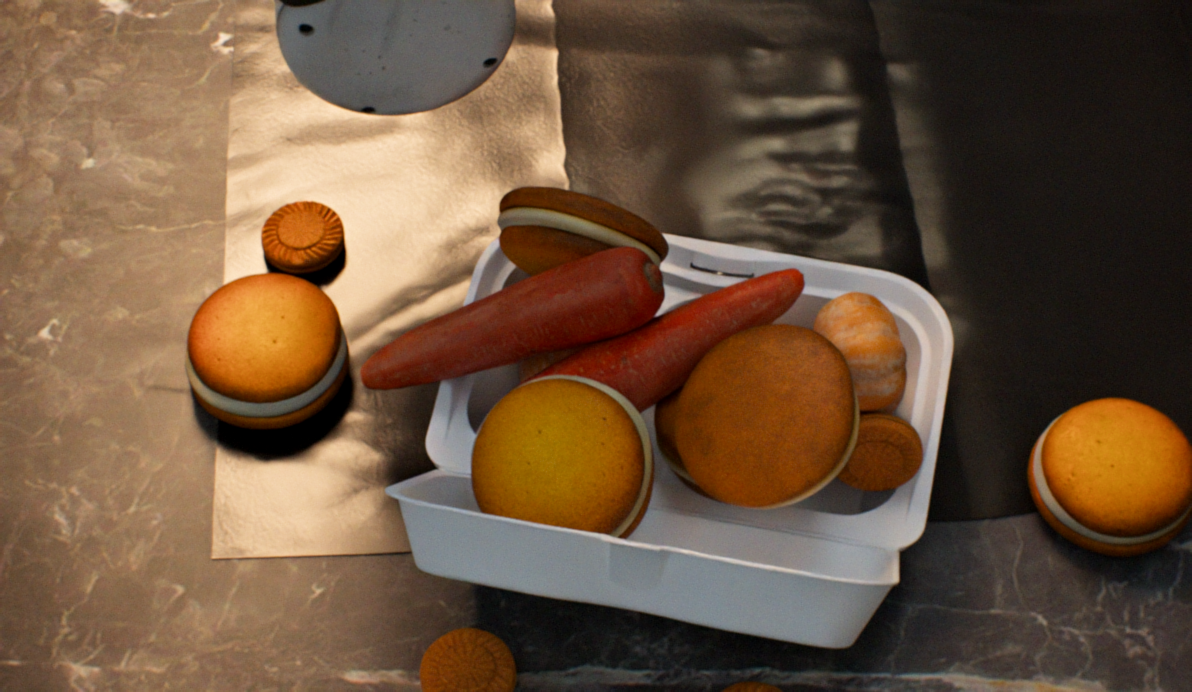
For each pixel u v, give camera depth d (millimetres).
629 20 1324
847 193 1246
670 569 945
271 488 1136
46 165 1263
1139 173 1255
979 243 1225
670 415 1075
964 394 1167
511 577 957
